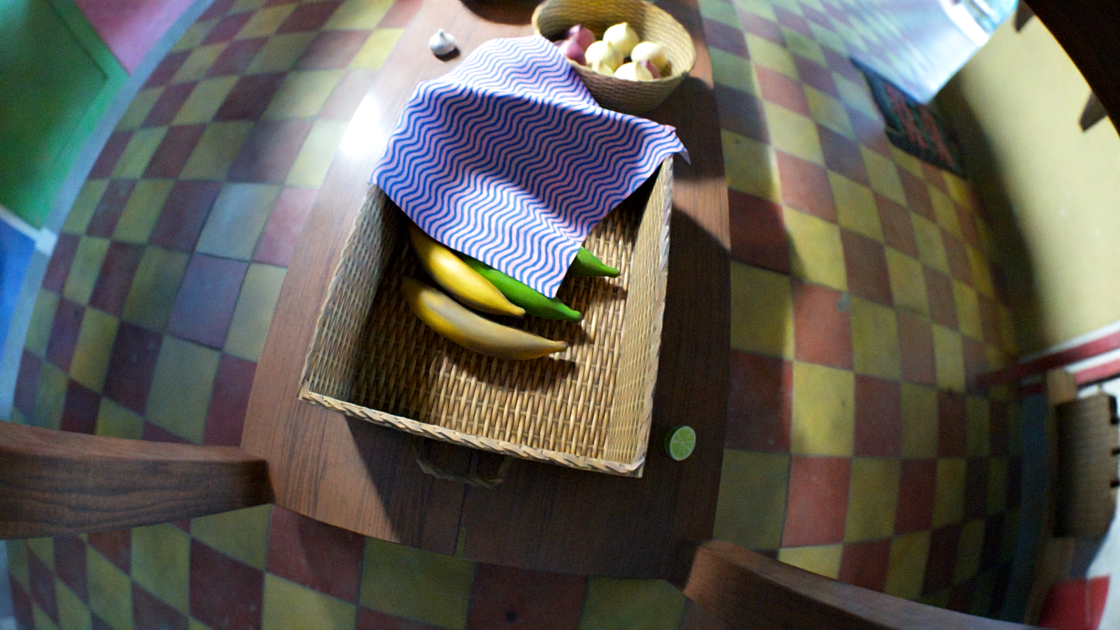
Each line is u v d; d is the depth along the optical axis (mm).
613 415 504
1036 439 720
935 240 952
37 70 414
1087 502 316
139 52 802
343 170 601
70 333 643
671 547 482
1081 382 531
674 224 617
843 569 653
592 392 522
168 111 860
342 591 589
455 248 512
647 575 469
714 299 587
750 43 1104
